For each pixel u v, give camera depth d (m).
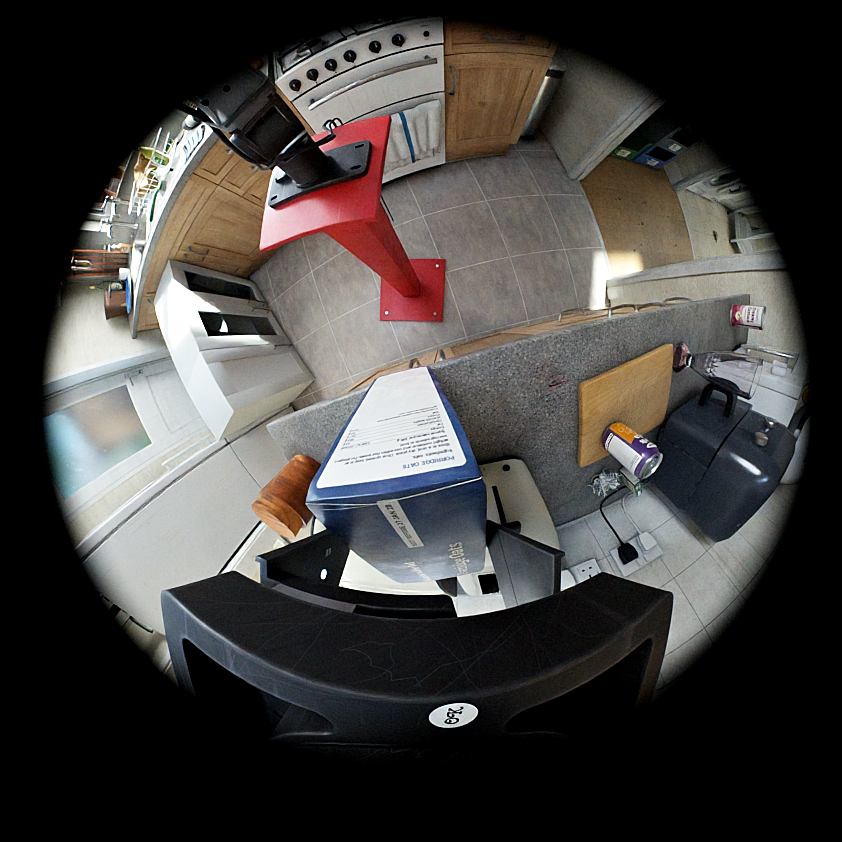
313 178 0.123
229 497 0.637
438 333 1.098
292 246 0.905
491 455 0.317
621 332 0.207
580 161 0.373
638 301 0.619
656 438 0.270
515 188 0.664
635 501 0.323
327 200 0.151
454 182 0.697
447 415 0.098
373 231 0.282
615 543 0.266
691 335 0.164
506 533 0.068
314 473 0.343
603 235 0.672
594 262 0.773
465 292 0.988
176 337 0.430
